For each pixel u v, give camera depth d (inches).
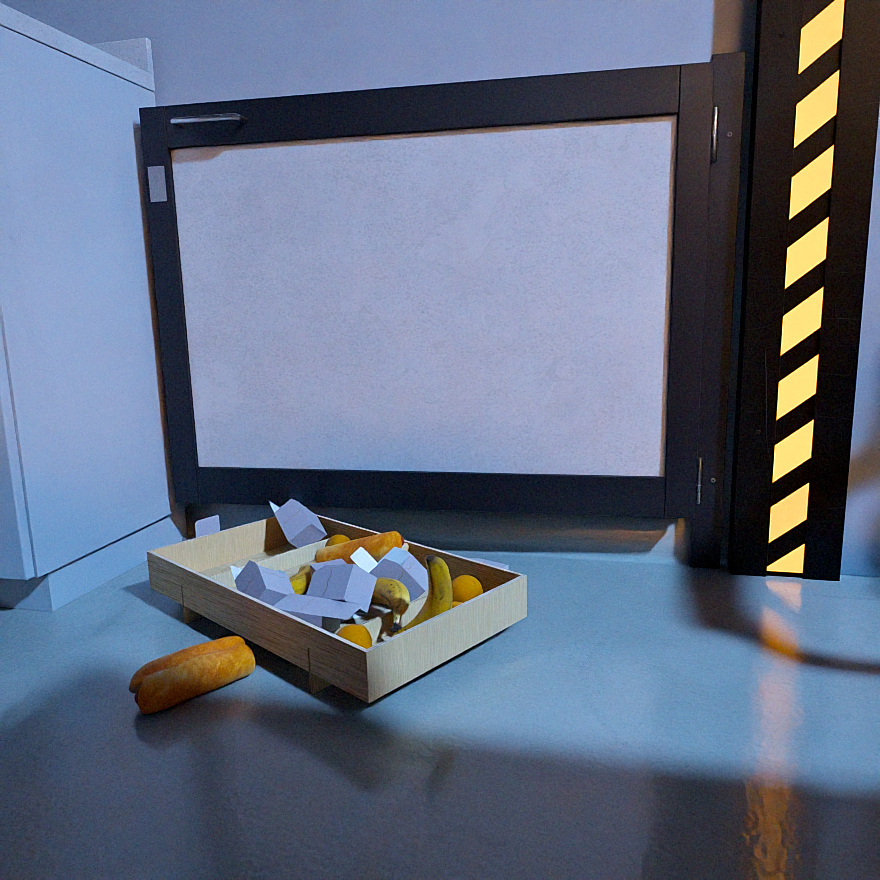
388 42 49.97
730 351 47.53
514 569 51.17
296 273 51.04
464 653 39.16
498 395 49.99
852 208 43.51
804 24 42.54
